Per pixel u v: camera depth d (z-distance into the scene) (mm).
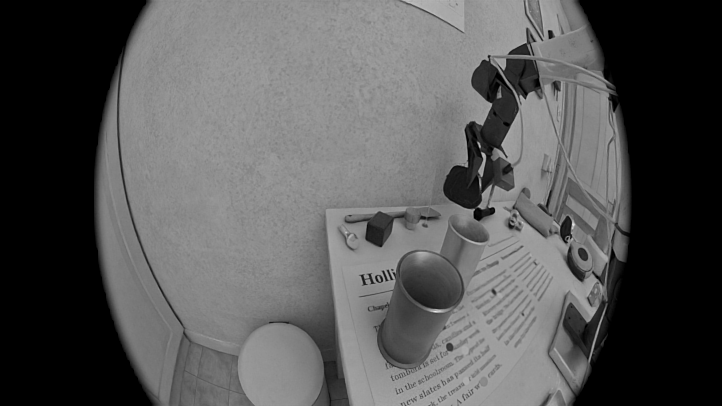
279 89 302
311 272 483
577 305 115
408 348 133
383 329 166
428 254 162
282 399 265
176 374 253
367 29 295
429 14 299
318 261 474
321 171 387
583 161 673
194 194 313
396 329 137
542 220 392
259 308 495
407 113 385
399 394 120
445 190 415
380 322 191
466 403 98
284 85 302
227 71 250
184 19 139
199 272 389
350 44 302
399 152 416
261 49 258
